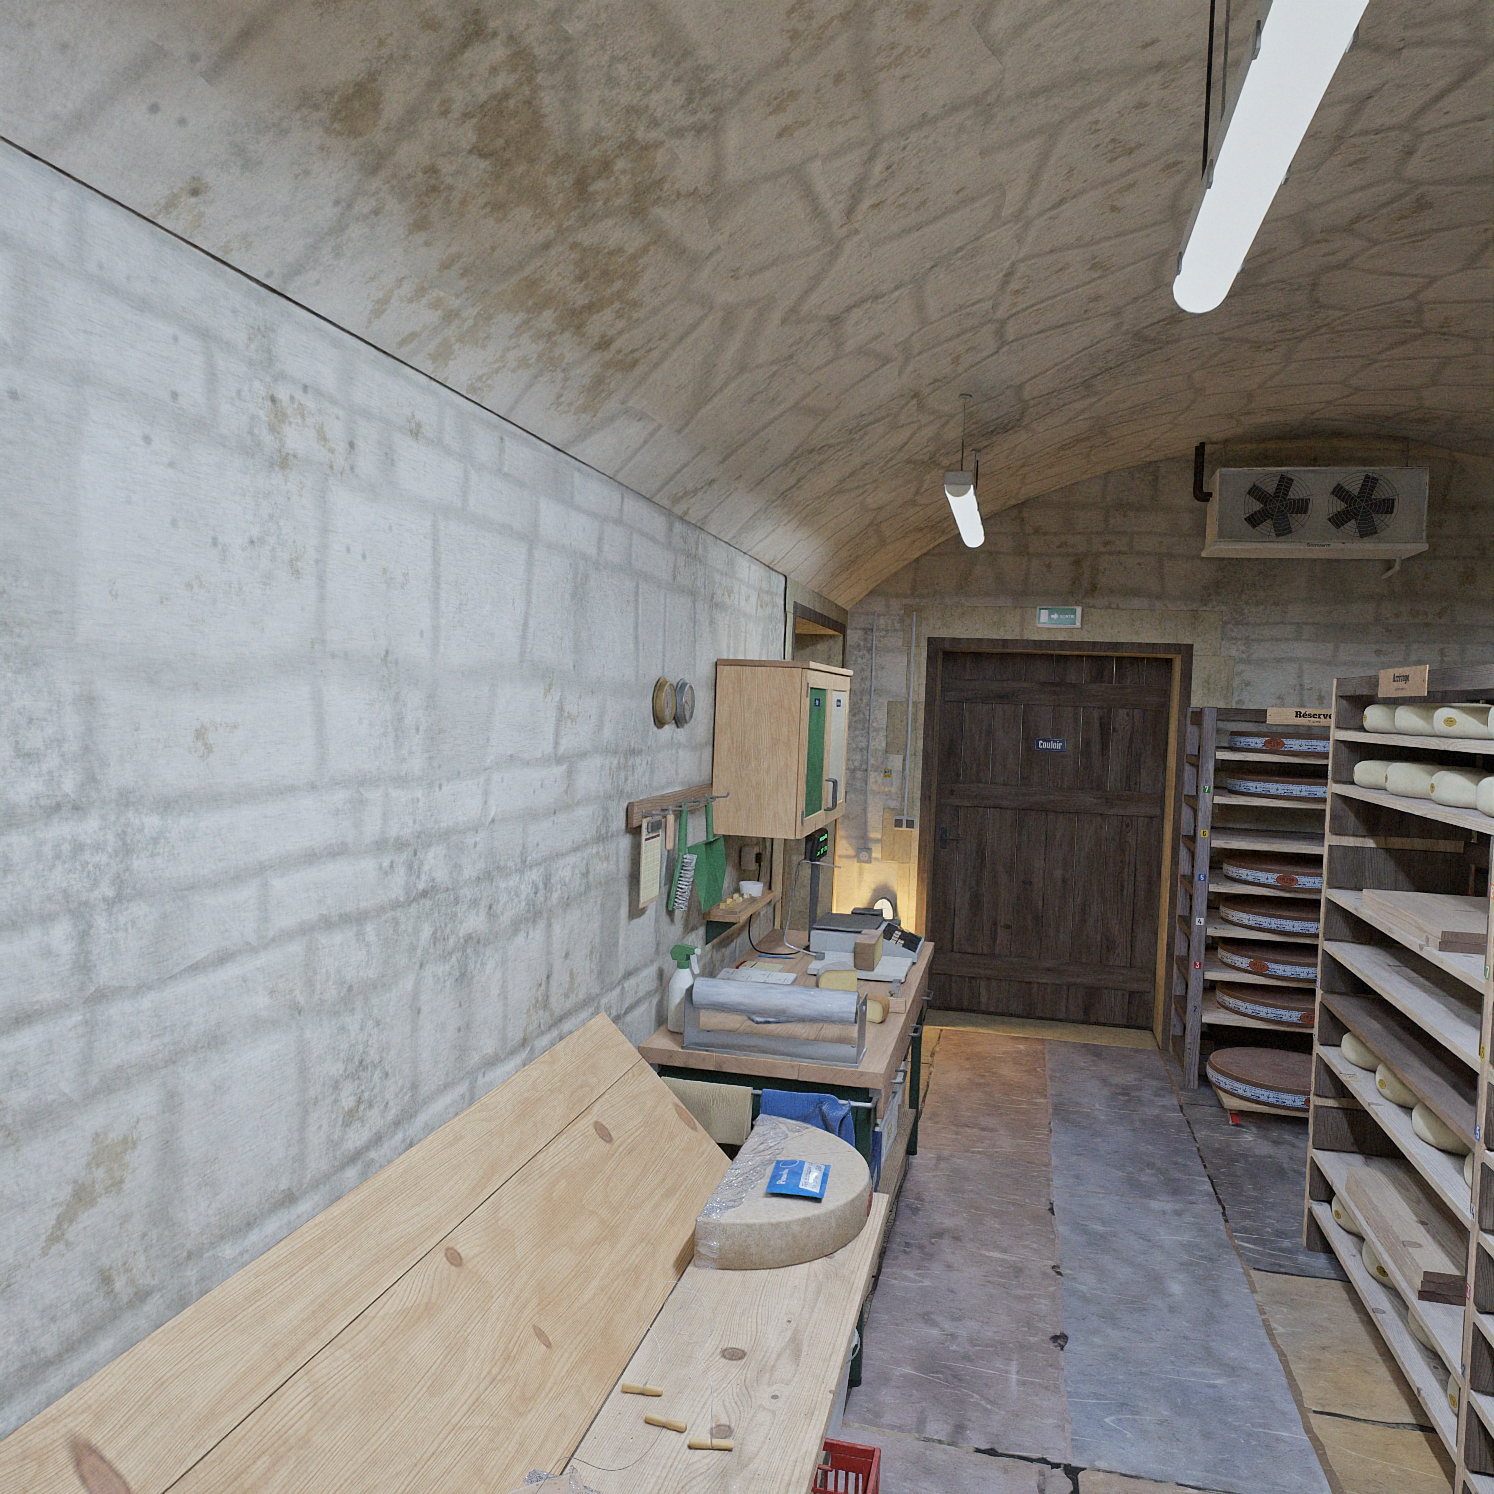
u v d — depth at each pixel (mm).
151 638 1397
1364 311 4052
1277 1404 3109
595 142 1738
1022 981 6944
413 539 1982
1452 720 3041
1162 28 2111
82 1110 1327
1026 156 2428
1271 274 3614
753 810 3909
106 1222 1373
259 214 1460
